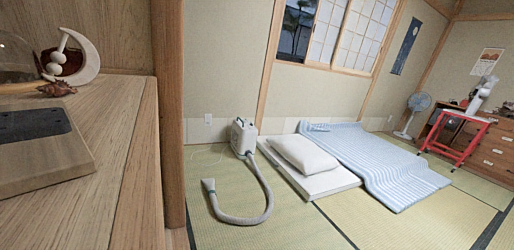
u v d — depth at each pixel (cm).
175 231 94.2
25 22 42.7
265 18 153.5
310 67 196.8
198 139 179.2
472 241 117.5
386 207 138.2
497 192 187.8
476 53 250.6
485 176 222.4
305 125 221.2
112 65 55.2
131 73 57.8
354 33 205.4
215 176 141.4
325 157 154.2
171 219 91.5
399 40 240.0
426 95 284.5
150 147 21.3
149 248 11.0
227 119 183.0
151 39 56.3
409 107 304.7
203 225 100.7
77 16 46.7
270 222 110.1
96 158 18.0
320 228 111.3
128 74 57.6
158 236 11.9
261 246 94.9
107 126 24.4
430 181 173.6
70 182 14.6
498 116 211.9
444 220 133.5
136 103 34.4
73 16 46.3
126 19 51.6
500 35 228.7
